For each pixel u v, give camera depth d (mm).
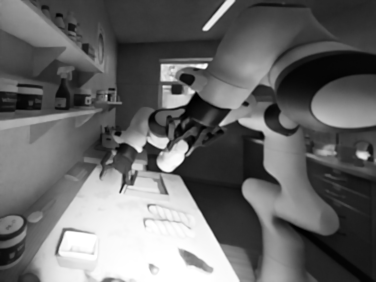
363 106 193
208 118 371
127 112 3715
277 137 674
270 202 682
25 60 773
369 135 1904
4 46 651
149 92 3622
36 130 804
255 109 683
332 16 2329
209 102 364
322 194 1785
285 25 263
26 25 583
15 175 738
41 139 926
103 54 2347
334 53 211
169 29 2985
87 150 1695
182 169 3401
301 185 628
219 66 333
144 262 573
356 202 1508
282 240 649
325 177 1763
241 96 329
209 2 2160
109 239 661
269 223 685
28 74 797
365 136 1937
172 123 413
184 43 3499
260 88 3147
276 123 612
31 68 818
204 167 3309
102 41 2257
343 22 2200
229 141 3228
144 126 719
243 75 311
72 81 1319
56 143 1099
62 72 947
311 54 238
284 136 659
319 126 226
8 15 518
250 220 2253
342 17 2213
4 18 539
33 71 823
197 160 3344
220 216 2304
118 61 3815
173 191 1057
